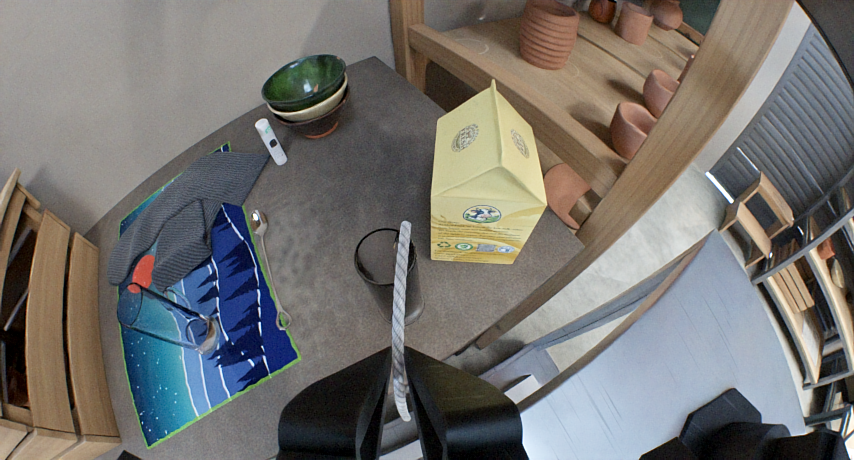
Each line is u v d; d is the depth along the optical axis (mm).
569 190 681
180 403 204
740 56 92
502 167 161
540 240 290
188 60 291
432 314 257
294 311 259
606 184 275
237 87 377
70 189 250
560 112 303
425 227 300
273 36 351
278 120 317
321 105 303
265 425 205
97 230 313
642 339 235
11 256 168
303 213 312
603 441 192
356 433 57
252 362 232
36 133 150
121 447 162
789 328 886
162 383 211
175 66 283
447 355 240
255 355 235
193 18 251
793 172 926
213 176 336
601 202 285
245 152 367
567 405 213
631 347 232
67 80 159
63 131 194
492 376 968
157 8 203
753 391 179
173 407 200
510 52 461
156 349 229
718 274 261
